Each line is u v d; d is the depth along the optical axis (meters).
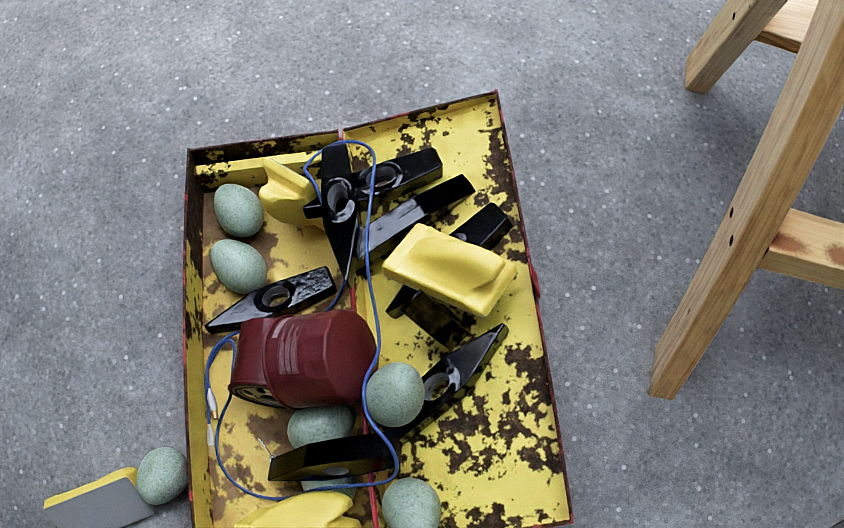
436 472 0.743
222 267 0.850
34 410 0.824
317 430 0.744
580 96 1.018
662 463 0.811
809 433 0.820
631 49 1.056
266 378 0.712
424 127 0.899
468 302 0.724
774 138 0.580
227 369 0.854
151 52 1.053
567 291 0.899
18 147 0.986
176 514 0.780
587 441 0.823
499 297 0.738
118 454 0.807
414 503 0.677
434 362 0.788
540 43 1.056
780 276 0.907
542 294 0.897
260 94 1.017
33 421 0.818
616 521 0.783
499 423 0.741
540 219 0.939
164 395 0.840
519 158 0.975
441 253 0.732
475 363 0.742
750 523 0.776
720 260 0.678
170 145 0.983
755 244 0.633
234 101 1.012
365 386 0.713
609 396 0.845
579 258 0.917
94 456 0.804
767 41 0.793
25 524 0.762
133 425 0.823
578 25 1.073
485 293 0.729
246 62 1.041
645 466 0.810
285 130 0.992
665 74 1.038
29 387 0.836
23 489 0.780
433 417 0.747
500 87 1.022
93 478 0.793
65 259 0.911
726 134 0.997
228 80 1.028
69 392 0.836
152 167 0.969
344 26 1.068
